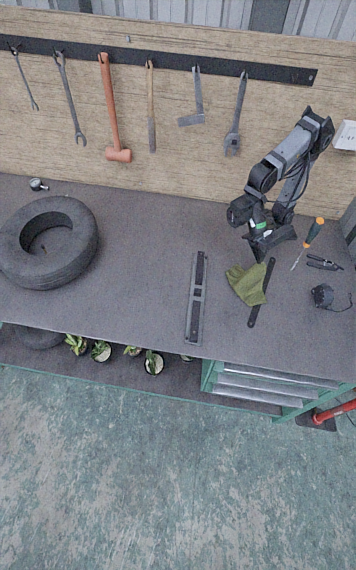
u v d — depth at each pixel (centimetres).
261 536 119.1
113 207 111.0
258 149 95.3
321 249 103.1
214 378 101.9
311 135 67.9
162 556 114.0
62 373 138.4
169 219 108.3
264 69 76.6
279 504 125.8
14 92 92.8
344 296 91.1
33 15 75.5
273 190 107.2
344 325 84.7
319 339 81.6
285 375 83.2
